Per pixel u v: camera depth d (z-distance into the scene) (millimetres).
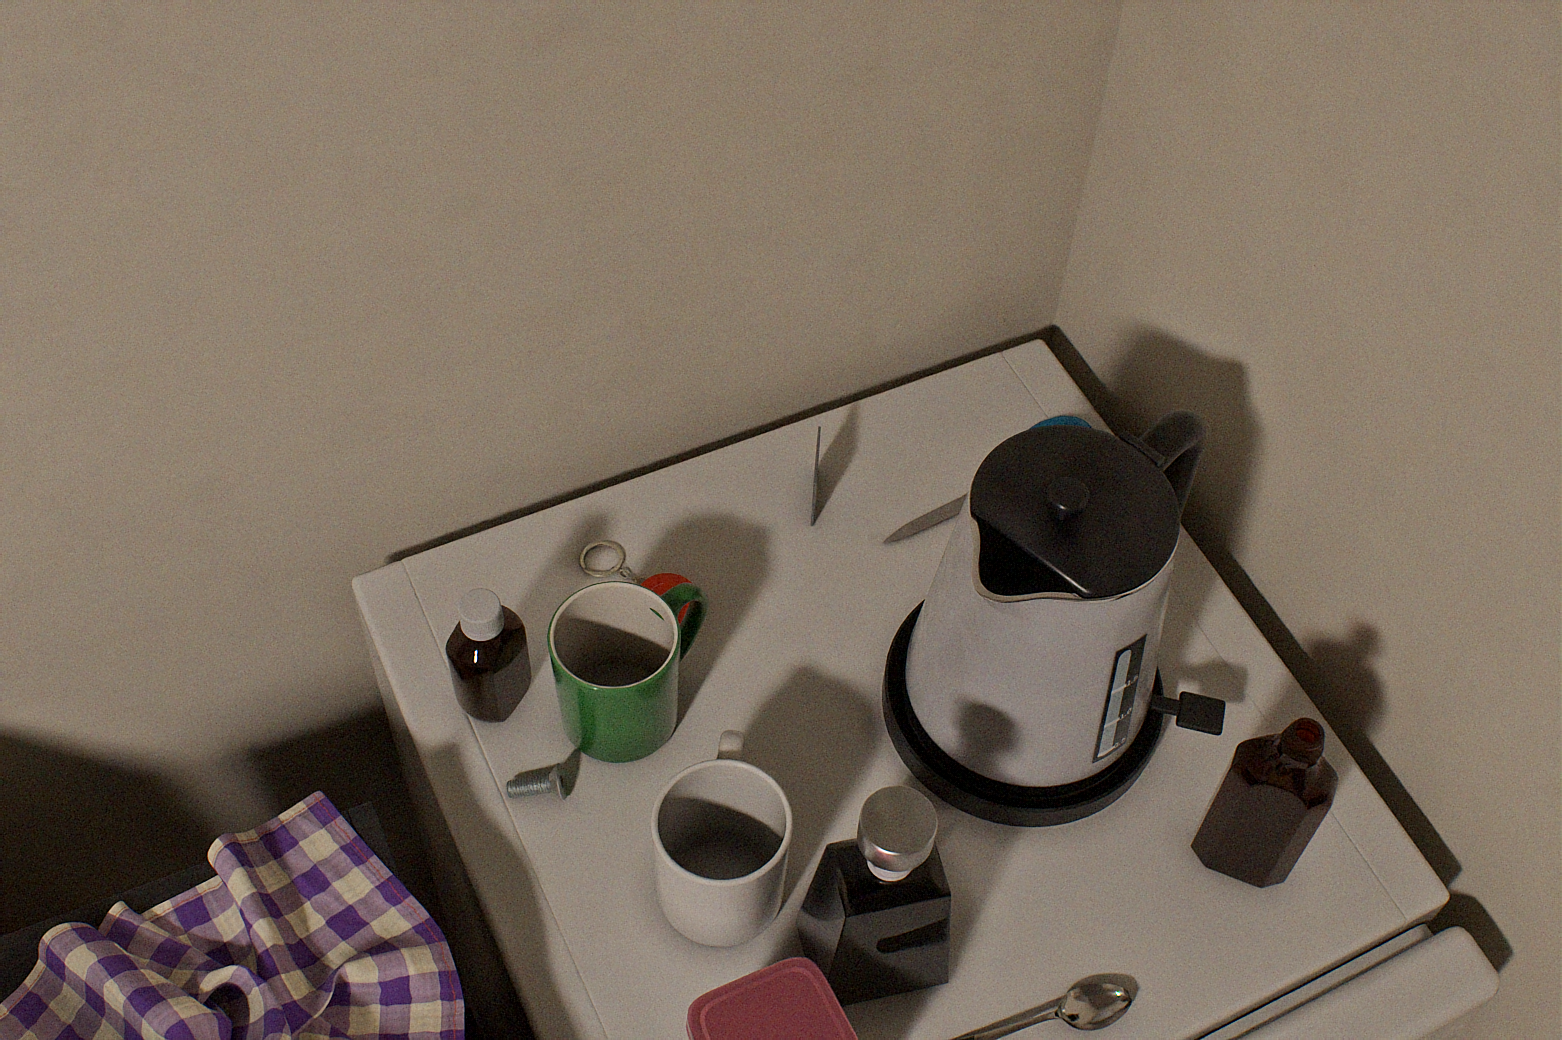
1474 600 1019
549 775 1101
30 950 963
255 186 971
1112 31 1181
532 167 1051
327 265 1038
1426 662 1084
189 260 989
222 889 988
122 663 1226
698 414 1300
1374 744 1168
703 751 1130
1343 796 1112
